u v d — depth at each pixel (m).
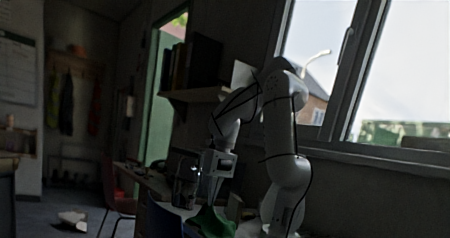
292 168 0.719
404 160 1.027
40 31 2.953
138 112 3.516
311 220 1.361
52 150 4.362
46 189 4.098
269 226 0.873
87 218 3.133
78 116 4.385
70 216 2.861
